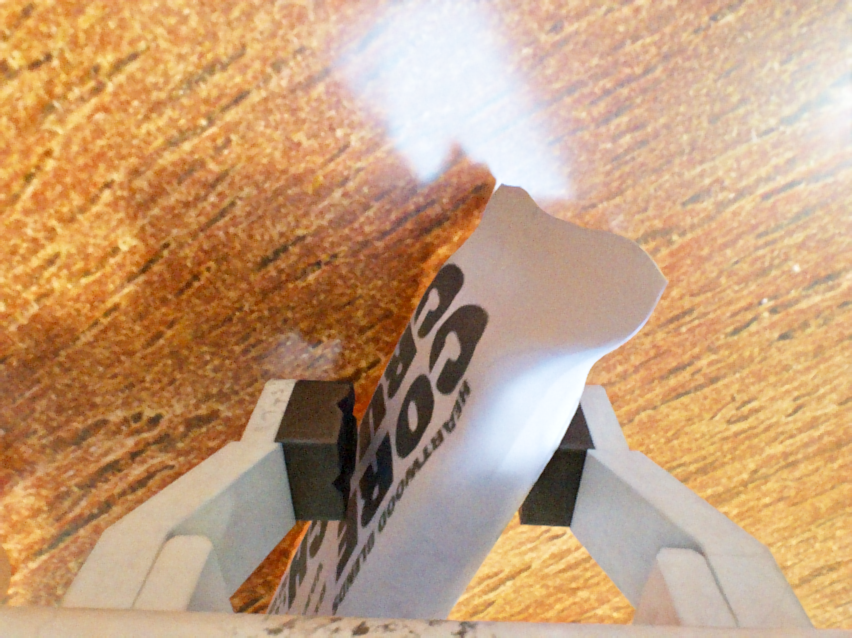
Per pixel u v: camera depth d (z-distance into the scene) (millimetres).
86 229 103
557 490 84
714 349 131
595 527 81
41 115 94
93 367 114
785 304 129
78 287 107
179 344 114
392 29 95
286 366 119
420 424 80
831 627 184
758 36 103
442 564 74
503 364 66
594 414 85
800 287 127
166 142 98
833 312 131
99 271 106
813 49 105
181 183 101
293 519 88
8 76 91
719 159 112
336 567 91
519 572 154
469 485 70
